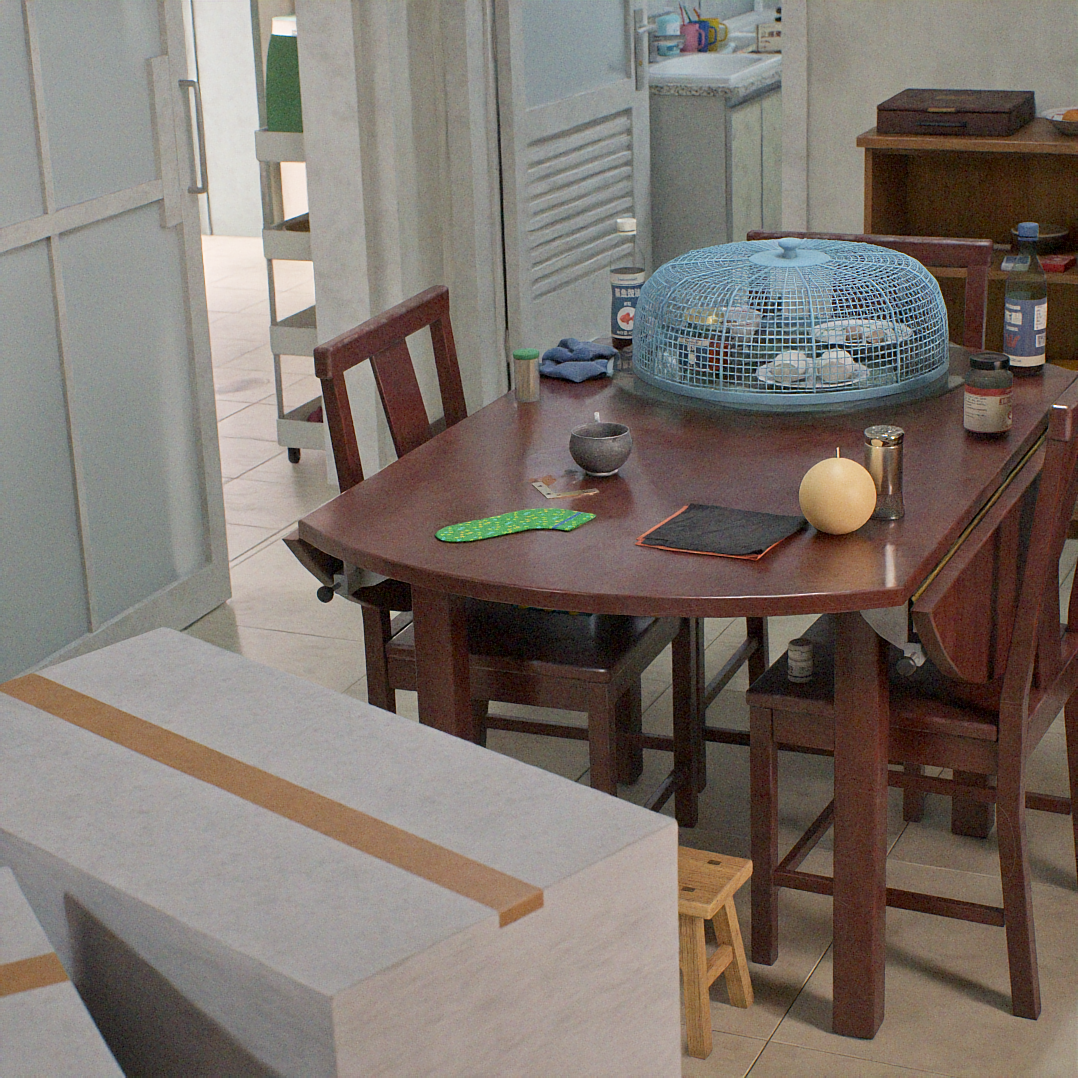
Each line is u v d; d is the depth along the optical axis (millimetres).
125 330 4656
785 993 3419
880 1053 3253
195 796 1669
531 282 6219
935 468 3311
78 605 4601
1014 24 5272
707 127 6758
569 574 2939
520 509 3199
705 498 3217
